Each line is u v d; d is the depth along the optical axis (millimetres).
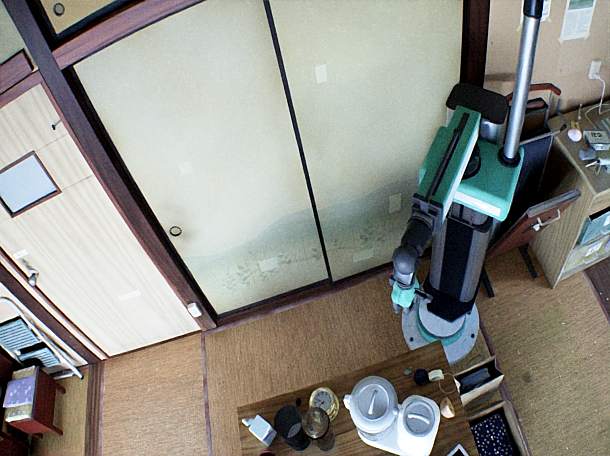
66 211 1731
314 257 2444
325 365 2344
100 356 2622
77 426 2389
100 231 1868
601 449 1694
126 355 2637
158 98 1536
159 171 1775
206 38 1421
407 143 1944
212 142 1742
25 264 1881
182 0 1248
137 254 2036
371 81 1666
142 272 2137
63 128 1451
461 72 1716
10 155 1445
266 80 1601
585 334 2055
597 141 1754
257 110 1687
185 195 1906
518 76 1106
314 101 1677
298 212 2156
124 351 2641
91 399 2492
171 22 1344
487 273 2433
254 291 2546
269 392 2318
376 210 2226
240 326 2599
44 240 1810
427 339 2232
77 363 2632
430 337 2194
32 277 1893
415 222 1106
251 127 1737
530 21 963
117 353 2642
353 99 1710
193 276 2321
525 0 939
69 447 2309
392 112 1799
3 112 1311
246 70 1551
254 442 1491
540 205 1682
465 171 1325
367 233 2343
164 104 1561
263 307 2646
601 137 1762
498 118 1366
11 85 1251
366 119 1796
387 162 2001
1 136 1374
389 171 2046
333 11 1423
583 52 1727
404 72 1666
